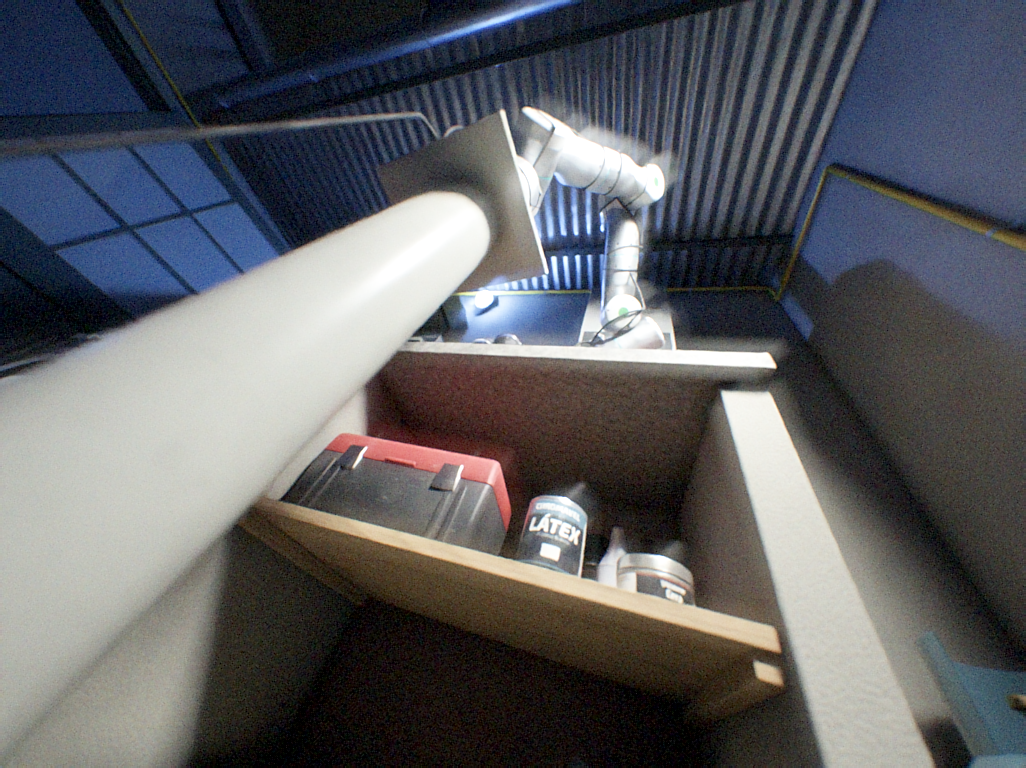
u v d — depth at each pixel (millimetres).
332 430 759
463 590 532
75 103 2661
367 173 1976
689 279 1923
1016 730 505
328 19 2765
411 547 472
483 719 667
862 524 838
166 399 154
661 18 1214
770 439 498
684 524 832
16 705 113
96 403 140
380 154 1877
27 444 124
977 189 753
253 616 613
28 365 972
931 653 524
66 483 125
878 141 1070
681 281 1929
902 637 667
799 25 1171
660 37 1279
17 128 1364
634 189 905
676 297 1895
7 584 110
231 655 581
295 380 201
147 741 480
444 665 745
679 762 586
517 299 2204
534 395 775
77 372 146
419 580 575
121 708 452
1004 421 674
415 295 309
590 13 1285
